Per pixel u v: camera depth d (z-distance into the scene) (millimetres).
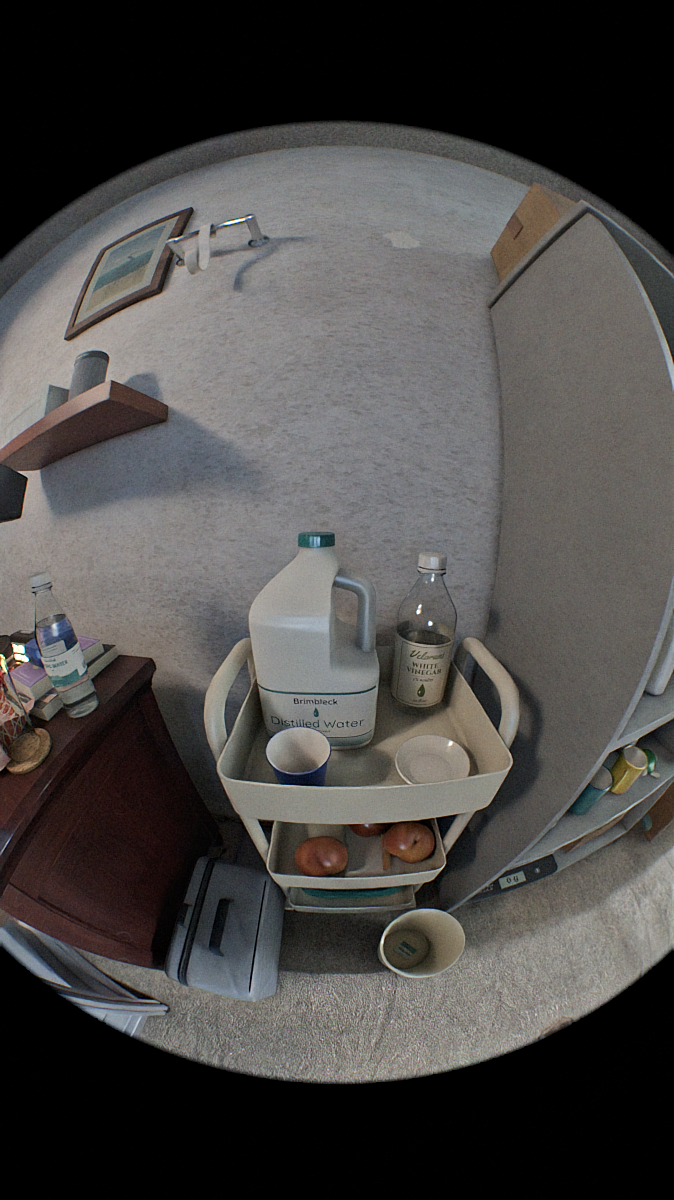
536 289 171
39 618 546
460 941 258
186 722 634
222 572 505
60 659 250
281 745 281
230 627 542
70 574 503
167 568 502
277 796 220
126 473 436
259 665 302
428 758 315
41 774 170
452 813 235
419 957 314
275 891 435
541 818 262
